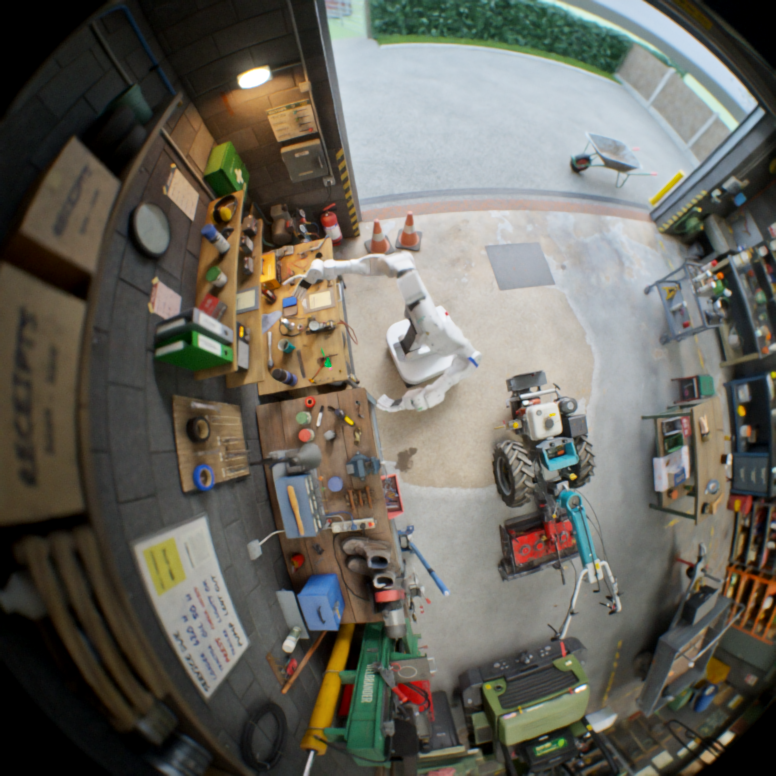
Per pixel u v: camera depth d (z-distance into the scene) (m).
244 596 1.115
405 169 3.032
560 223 2.948
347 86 3.379
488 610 2.374
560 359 2.717
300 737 0.815
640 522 2.476
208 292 1.236
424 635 2.334
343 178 2.022
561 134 3.245
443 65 3.544
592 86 3.713
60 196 0.229
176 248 1.062
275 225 2.026
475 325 2.754
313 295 1.961
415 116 3.213
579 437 2.149
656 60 2.114
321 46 0.841
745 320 2.371
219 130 1.213
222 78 0.834
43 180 0.161
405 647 1.896
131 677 0.202
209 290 1.238
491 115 3.256
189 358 1.005
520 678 1.800
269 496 1.739
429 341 1.346
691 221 2.415
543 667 1.814
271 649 1.114
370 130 3.156
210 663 0.656
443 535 2.492
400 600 1.274
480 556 2.461
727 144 1.088
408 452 2.594
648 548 2.425
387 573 1.457
